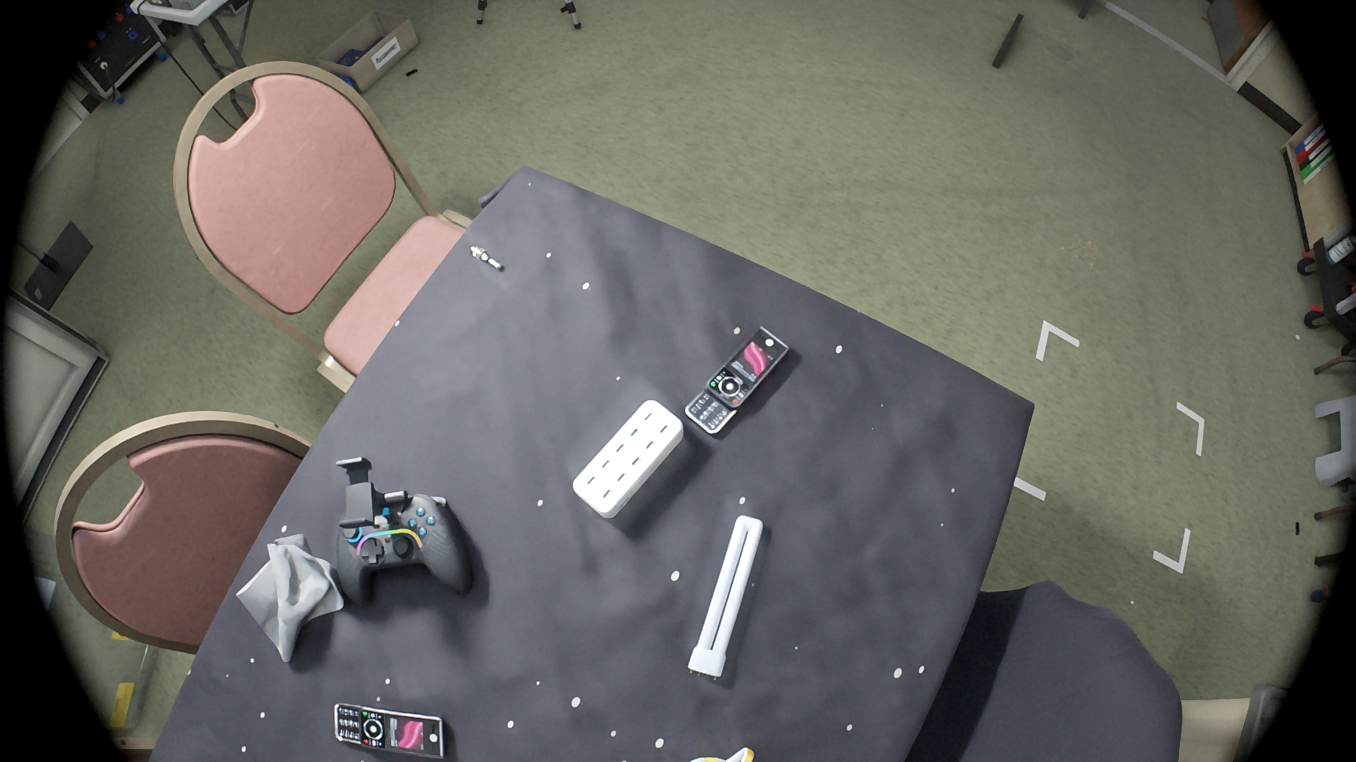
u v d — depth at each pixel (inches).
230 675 20.02
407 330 27.08
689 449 25.14
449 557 21.38
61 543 15.84
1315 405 57.62
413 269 40.84
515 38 79.20
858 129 72.00
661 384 26.27
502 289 28.06
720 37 79.21
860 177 68.58
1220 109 83.90
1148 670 15.94
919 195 67.84
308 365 57.58
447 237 41.96
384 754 19.42
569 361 26.63
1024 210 67.86
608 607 22.48
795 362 26.79
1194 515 51.93
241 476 23.10
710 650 21.64
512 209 29.95
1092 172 71.83
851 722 20.61
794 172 68.50
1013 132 73.83
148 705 41.03
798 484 24.60
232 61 81.80
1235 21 86.94
